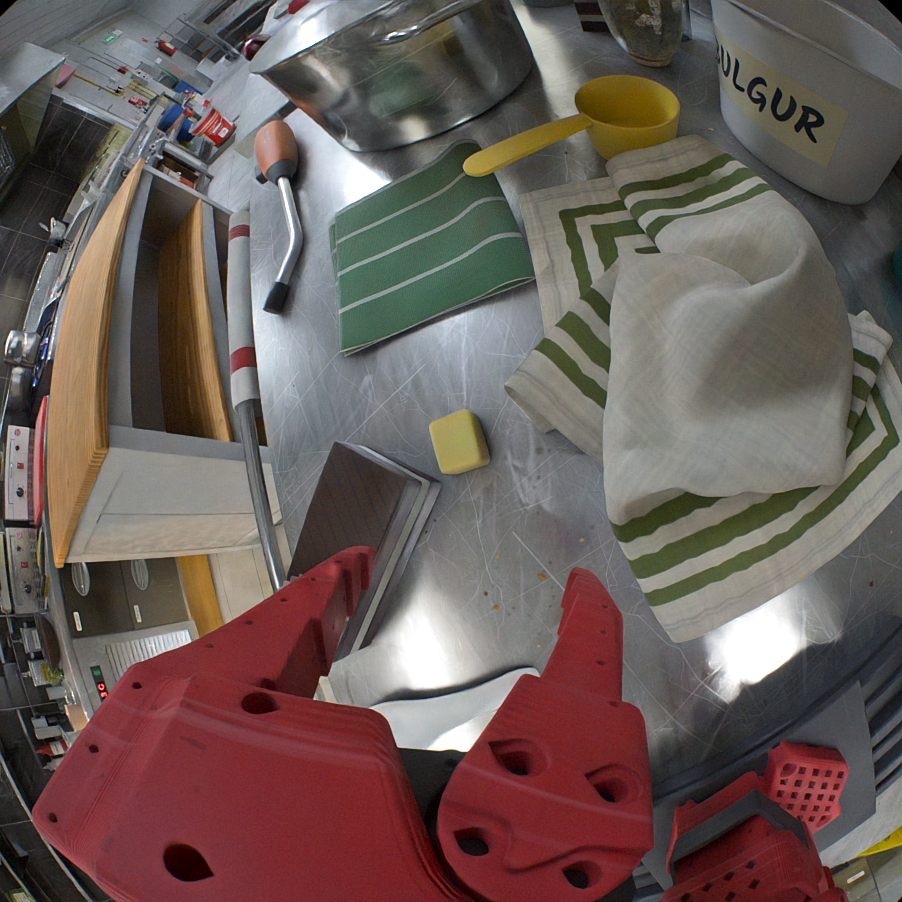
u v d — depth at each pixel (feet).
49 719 2.869
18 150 2.706
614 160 0.591
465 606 0.717
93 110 3.747
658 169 0.567
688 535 0.554
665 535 0.565
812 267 0.336
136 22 5.340
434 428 0.710
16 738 2.078
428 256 0.791
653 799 0.478
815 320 0.388
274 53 0.531
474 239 0.729
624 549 0.577
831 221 0.428
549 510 0.669
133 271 2.273
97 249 2.496
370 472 0.659
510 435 0.708
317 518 0.703
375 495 0.653
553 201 0.693
